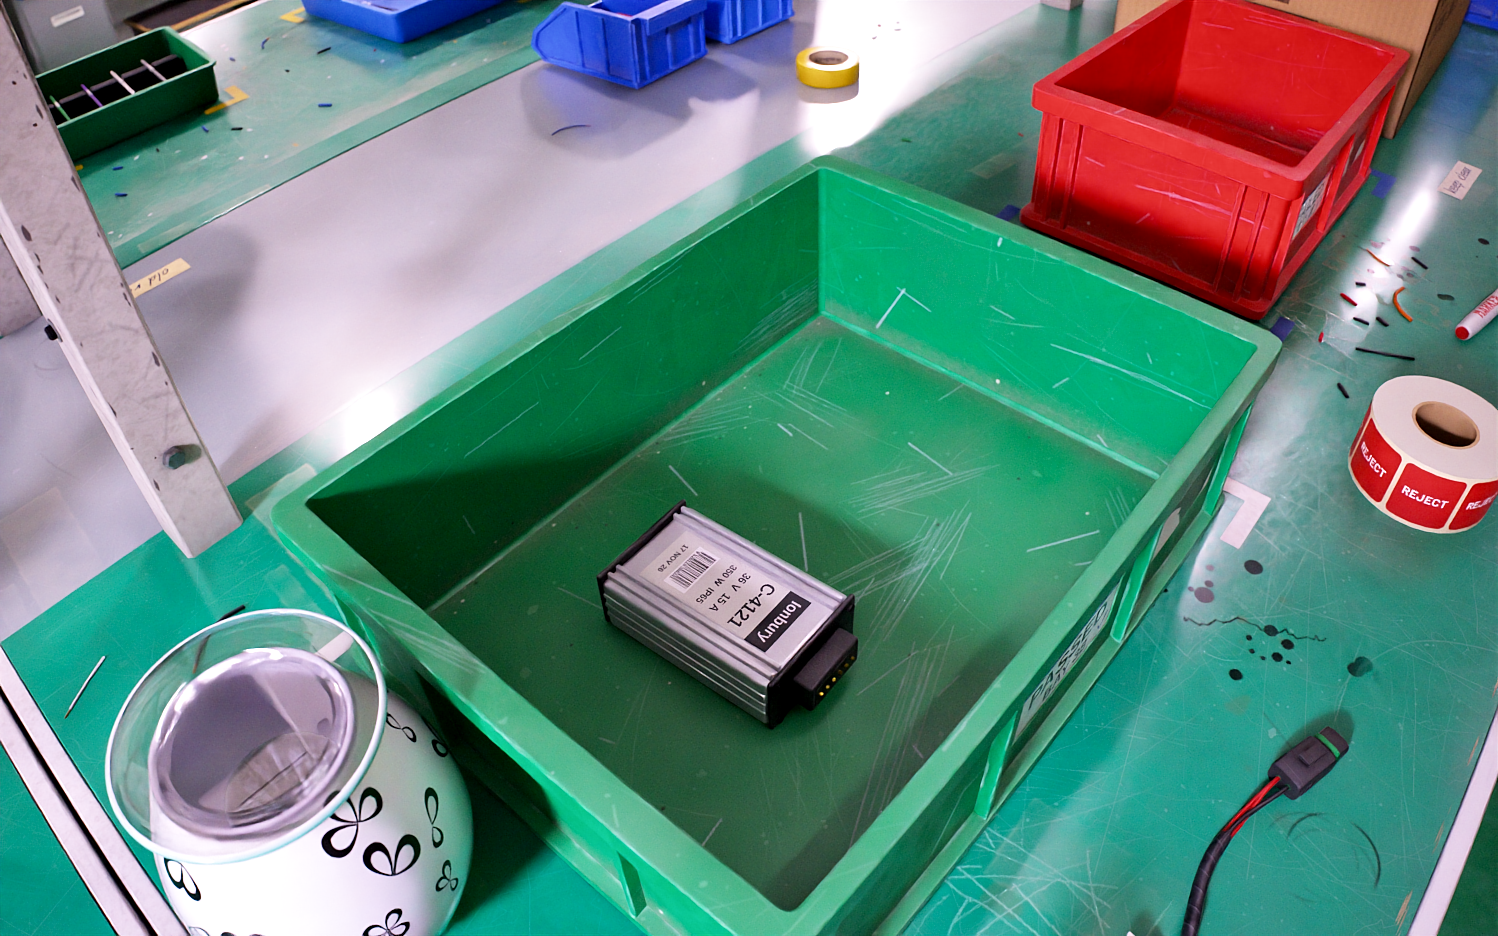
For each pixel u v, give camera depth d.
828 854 0.452
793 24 1.115
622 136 0.942
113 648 0.556
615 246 0.809
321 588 0.582
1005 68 1.016
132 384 0.523
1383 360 0.680
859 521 0.588
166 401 0.543
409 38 1.140
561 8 1.002
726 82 1.014
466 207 0.868
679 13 0.981
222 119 1.039
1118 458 0.612
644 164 0.902
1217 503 0.577
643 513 0.600
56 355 0.761
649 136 0.939
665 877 0.333
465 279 0.791
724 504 0.602
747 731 0.498
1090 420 0.613
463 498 0.541
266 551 0.603
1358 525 0.577
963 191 0.846
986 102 0.962
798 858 0.451
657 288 0.582
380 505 0.498
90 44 3.245
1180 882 0.439
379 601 0.417
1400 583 0.546
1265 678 0.510
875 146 0.905
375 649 0.517
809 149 0.906
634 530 0.591
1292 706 0.497
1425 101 0.967
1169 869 0.444
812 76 0.990
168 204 0.915
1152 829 0.458
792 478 0.613
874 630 0.535
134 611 0.575
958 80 0.998
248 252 0.843
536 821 0.463
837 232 0.669
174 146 1.004
